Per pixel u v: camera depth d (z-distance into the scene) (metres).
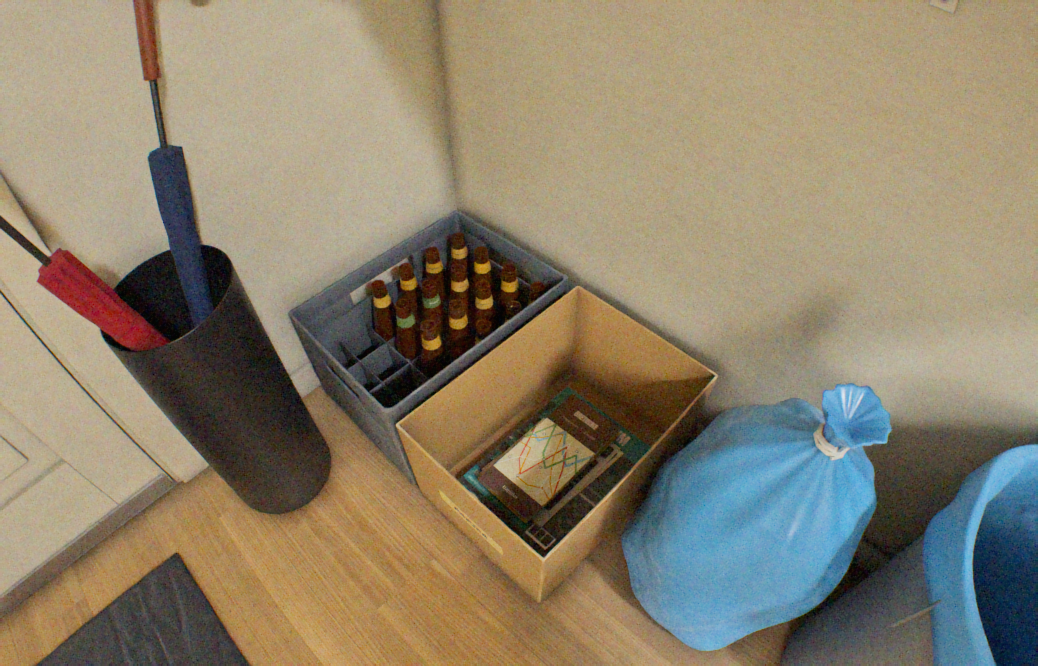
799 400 0.571
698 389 0.875
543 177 0.902
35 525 0.744
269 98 0.720
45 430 0.695
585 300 0.967
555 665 0.759
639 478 0.802
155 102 0.548
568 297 0.955
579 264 0.969
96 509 0.839
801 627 0.743
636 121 0.697
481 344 0.875
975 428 0.543
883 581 0.520
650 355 0.920
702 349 0.859
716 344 0.829
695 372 0.858
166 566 0.844
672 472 0.653
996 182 0.399
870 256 0.553
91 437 0.770
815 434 0.473
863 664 0.483
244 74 0.670
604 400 1.084
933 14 0.361
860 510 0.485
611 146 0.756
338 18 0.720
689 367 0.862
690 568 0.572
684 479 0.591
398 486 0.975
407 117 0.927
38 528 0.752
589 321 0.994
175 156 0.593
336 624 0.804
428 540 0.905
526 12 0.709
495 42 0.788
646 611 0.747
